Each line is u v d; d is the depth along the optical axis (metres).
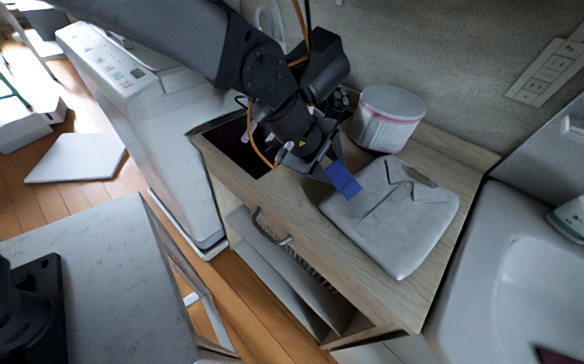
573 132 0.402
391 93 0.596
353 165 0.583
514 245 0.500
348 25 0.663
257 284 1.107
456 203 0.480
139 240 0.376
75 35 0.676
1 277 0.224
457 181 0.576
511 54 0.469
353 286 0.429
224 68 0.184
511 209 0.527
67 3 0.116
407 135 0.579
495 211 0.518
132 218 0.402
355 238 0.412
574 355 0.473
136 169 1.541
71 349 0.276
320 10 0.696
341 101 0.512
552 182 0.520
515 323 0.503
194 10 0.148
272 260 0.843
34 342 0.269
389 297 0.371
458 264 0.421
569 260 0.470
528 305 0.530
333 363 0.925
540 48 0.439
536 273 0.520
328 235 0.439
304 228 0.445
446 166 0.613
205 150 0.578
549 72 0.442
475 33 0.490
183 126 0.635
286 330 0.989
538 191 0.547
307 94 0.281
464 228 0.491
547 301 0.526
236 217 0.955
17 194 1.330
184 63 0.168
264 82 0.213
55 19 2.244
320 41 0.254
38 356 0.262
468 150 0.603
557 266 0.489
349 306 0.759
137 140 0.638
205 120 0.681
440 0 0.501
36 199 1.319
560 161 0.493
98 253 0.356
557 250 0.473
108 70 0.553
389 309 0.360
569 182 0.500
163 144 0.621
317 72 0.260
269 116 0.272
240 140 0.608
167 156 0.654
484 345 0.336
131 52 0.597
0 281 0.221
